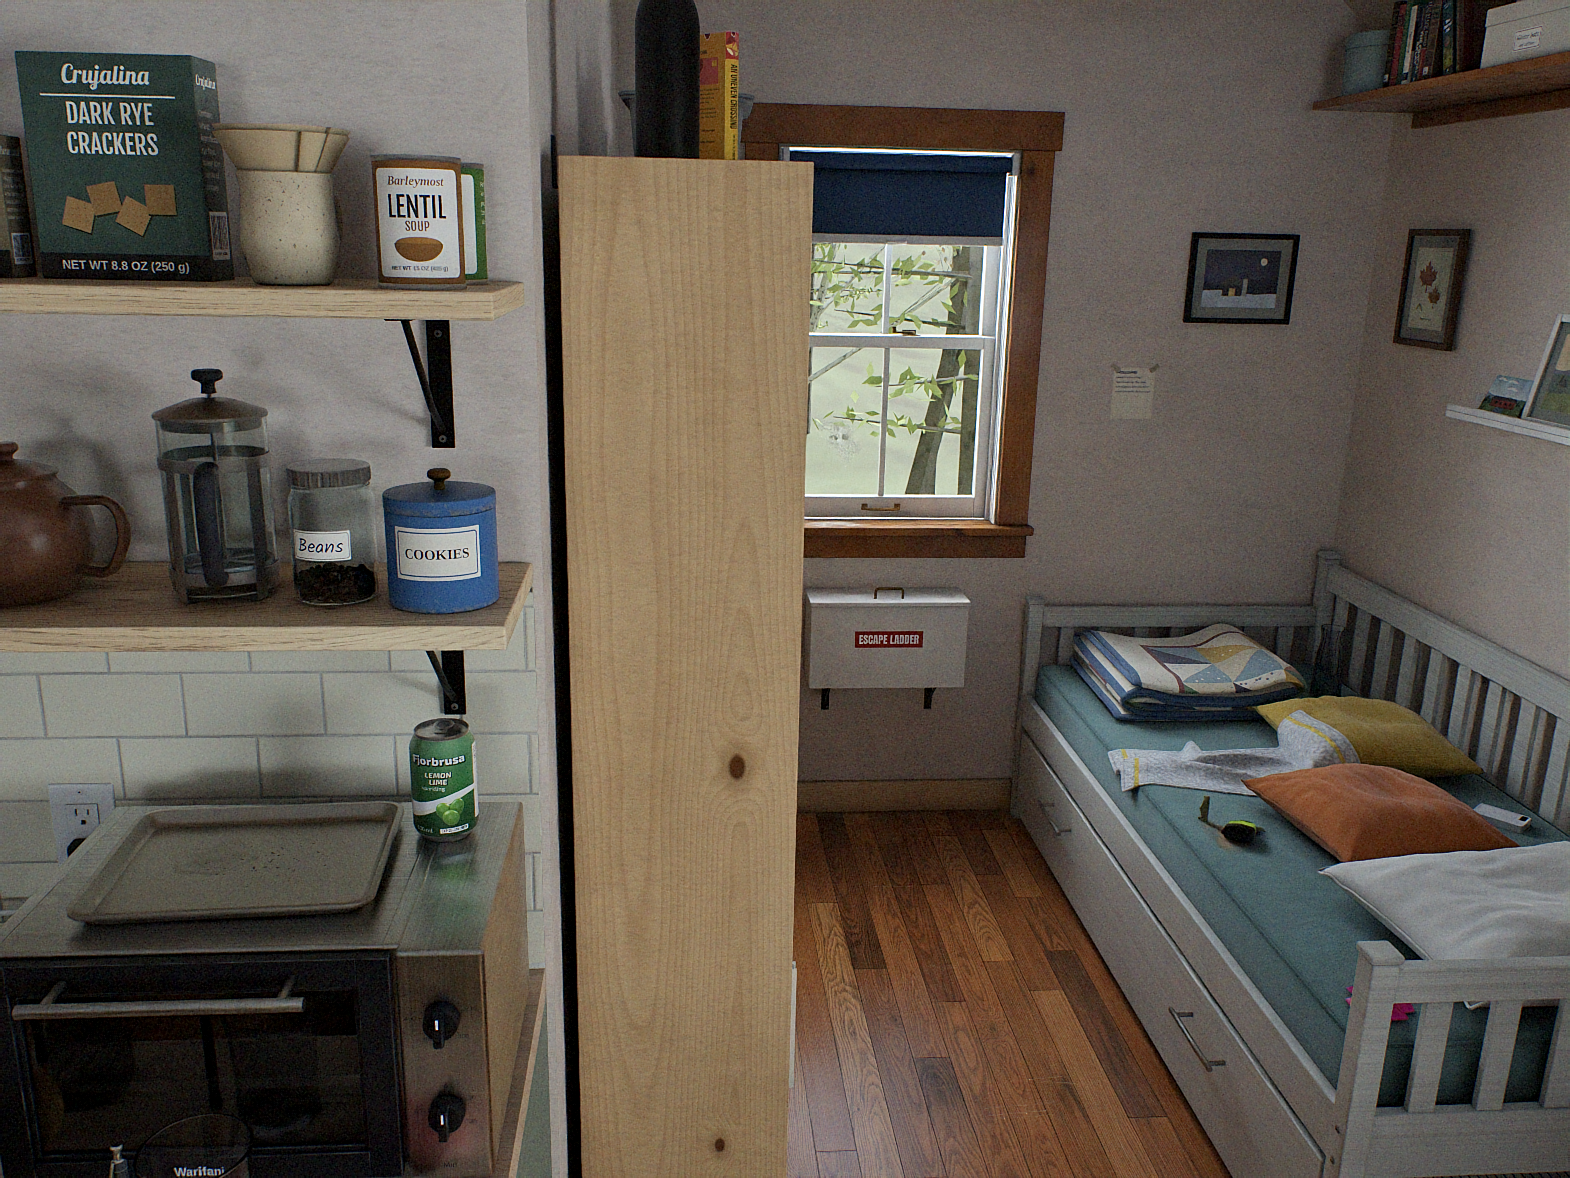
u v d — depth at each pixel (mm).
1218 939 2556
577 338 1433
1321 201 3660
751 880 1631
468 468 1381
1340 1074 2045
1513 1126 2065
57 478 1235
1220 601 3964
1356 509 3813
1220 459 3842
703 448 1478
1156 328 3720
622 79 3426
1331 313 3749
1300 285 3720
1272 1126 2282
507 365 1355
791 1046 1974
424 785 1281
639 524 1496
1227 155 3605
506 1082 1260
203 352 1327
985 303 3777
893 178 3561
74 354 1317
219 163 1195
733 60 1752
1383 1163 2064
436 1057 1135
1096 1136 2603
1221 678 3450
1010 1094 2725
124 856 1248
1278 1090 2285
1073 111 3540
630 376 1449
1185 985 2669
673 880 1622
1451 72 2899
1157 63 3524
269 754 1439
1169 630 3977
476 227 1224
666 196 1400
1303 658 4038
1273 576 3956
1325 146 3620
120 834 1306
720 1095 1712
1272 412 3816
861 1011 3004
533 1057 1411
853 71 3467
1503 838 2617
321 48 1259
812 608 3687
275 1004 1059
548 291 1487
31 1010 1044
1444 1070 2077
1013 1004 3045
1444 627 3289
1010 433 3751
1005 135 3522
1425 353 3463
